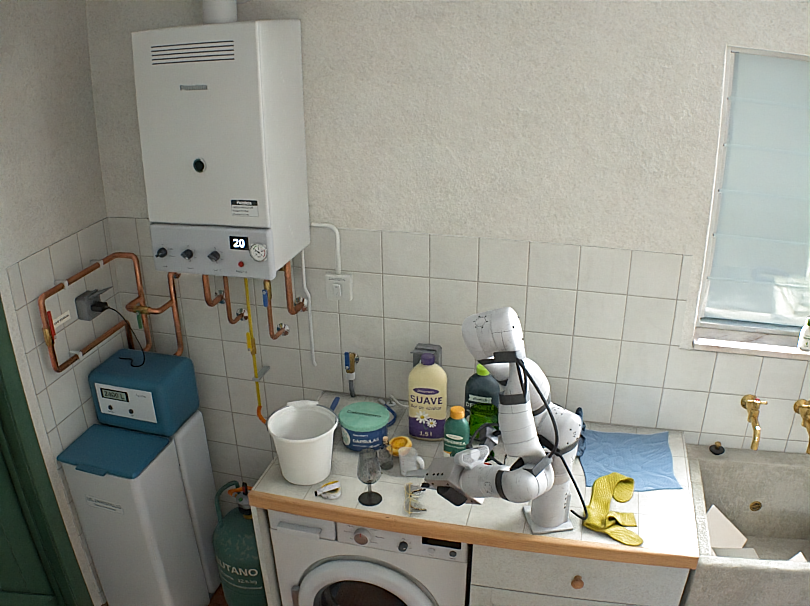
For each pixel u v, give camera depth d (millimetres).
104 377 2341
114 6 2116
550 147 1974
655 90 1833
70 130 2182
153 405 2315
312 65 2047
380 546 1983
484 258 2150
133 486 2173
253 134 1853
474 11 1871
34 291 2099
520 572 1851
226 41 1764
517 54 1891
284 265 2218
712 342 2068
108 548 2348
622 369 2178
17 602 2167
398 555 1989
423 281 2231
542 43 1862
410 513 1878
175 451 2392
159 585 2355
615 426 2247
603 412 2254
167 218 2024
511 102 1951
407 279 2242
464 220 2127
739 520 2181
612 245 2041
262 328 2453
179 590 2454
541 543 1762
